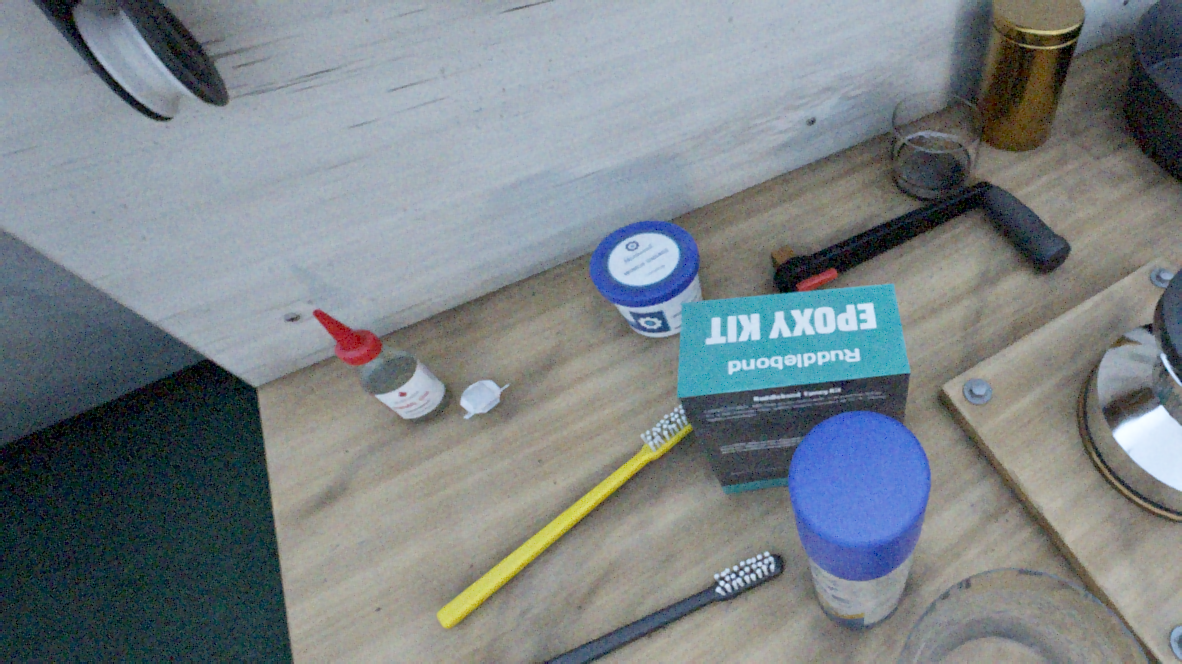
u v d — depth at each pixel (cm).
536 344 49.9
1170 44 73.5
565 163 48.1
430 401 44.9
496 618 38.6
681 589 40.0
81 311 134.2
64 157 32.3
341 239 42.8
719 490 43.7
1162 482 39.1
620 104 47.3
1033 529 43.0
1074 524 41.3
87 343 143.8
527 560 40.0
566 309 51.9
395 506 42.3
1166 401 39.3
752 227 57.9
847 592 30.8
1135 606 38.6
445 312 51.3
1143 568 39.9
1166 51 73.9
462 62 39.5
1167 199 62.1
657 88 48.1
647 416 46.7
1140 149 66.3
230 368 44.6
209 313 41.4
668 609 38.5
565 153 47.5
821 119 59.7
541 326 50.8
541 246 52.1
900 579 32.4
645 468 44.4
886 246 55.7
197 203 36.8
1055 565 41.7
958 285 54.9
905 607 39.9
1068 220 59.9
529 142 45.4
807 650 38.3
